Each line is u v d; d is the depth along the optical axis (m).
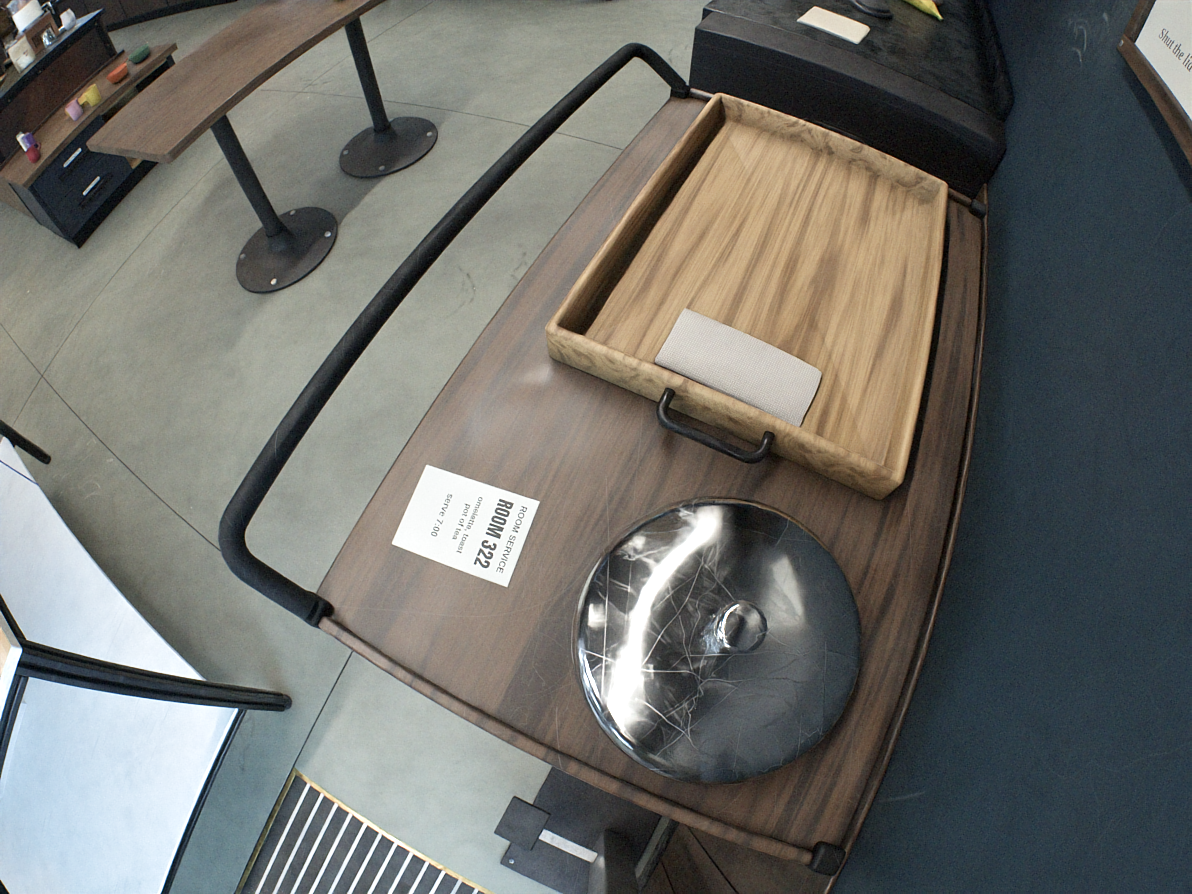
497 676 0.417
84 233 1.841
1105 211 0.347
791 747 0.346
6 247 1.967
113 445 1.422
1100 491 0.285
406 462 0.488
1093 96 0.375
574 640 0.387
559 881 1.008
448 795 1.089
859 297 0.561
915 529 0.466
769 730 0.345
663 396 0.478
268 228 1.599
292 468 1.400
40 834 0.707
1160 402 0.239
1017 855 0.203
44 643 0.935
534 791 1.101
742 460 0.460
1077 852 0.162
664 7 2.537
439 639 0.427
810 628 0.370
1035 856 0.189
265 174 1.935
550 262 0.582
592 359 0.498
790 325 0.543
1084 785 0.187
